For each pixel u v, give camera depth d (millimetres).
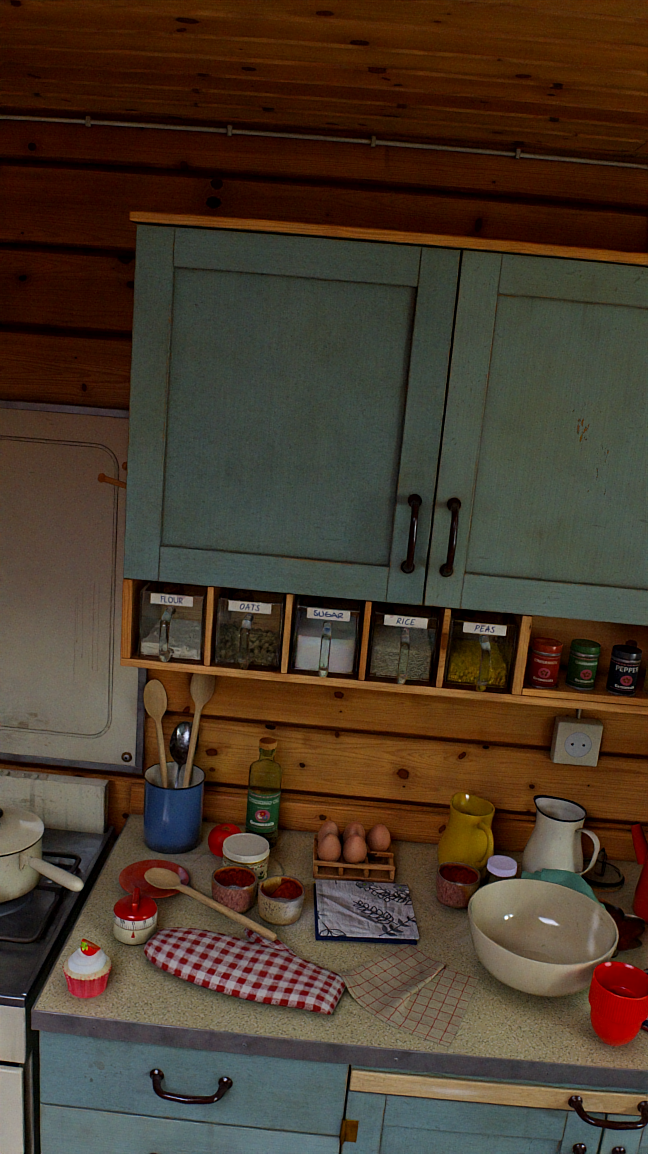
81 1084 1361
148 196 1603
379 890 1666
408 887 1692
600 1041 1334
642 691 1540
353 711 1811
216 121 1560
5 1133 1399
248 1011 1341
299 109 1432
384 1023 1339
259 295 1353
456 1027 1341
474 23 984
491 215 1586
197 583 1452
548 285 1324
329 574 1439
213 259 1336
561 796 1835
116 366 1675
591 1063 1289
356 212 1595
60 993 1341
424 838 1846
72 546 1740
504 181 1572
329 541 1435
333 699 1807
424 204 1587
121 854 1718
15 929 1510
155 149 1584
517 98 1272
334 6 970
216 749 1843
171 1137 1377
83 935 1477
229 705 1819
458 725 1808
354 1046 1290
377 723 1815
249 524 1434
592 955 1477
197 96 1400
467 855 1687
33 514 1729
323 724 1820
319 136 1560
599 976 1351
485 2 920
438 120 1426
